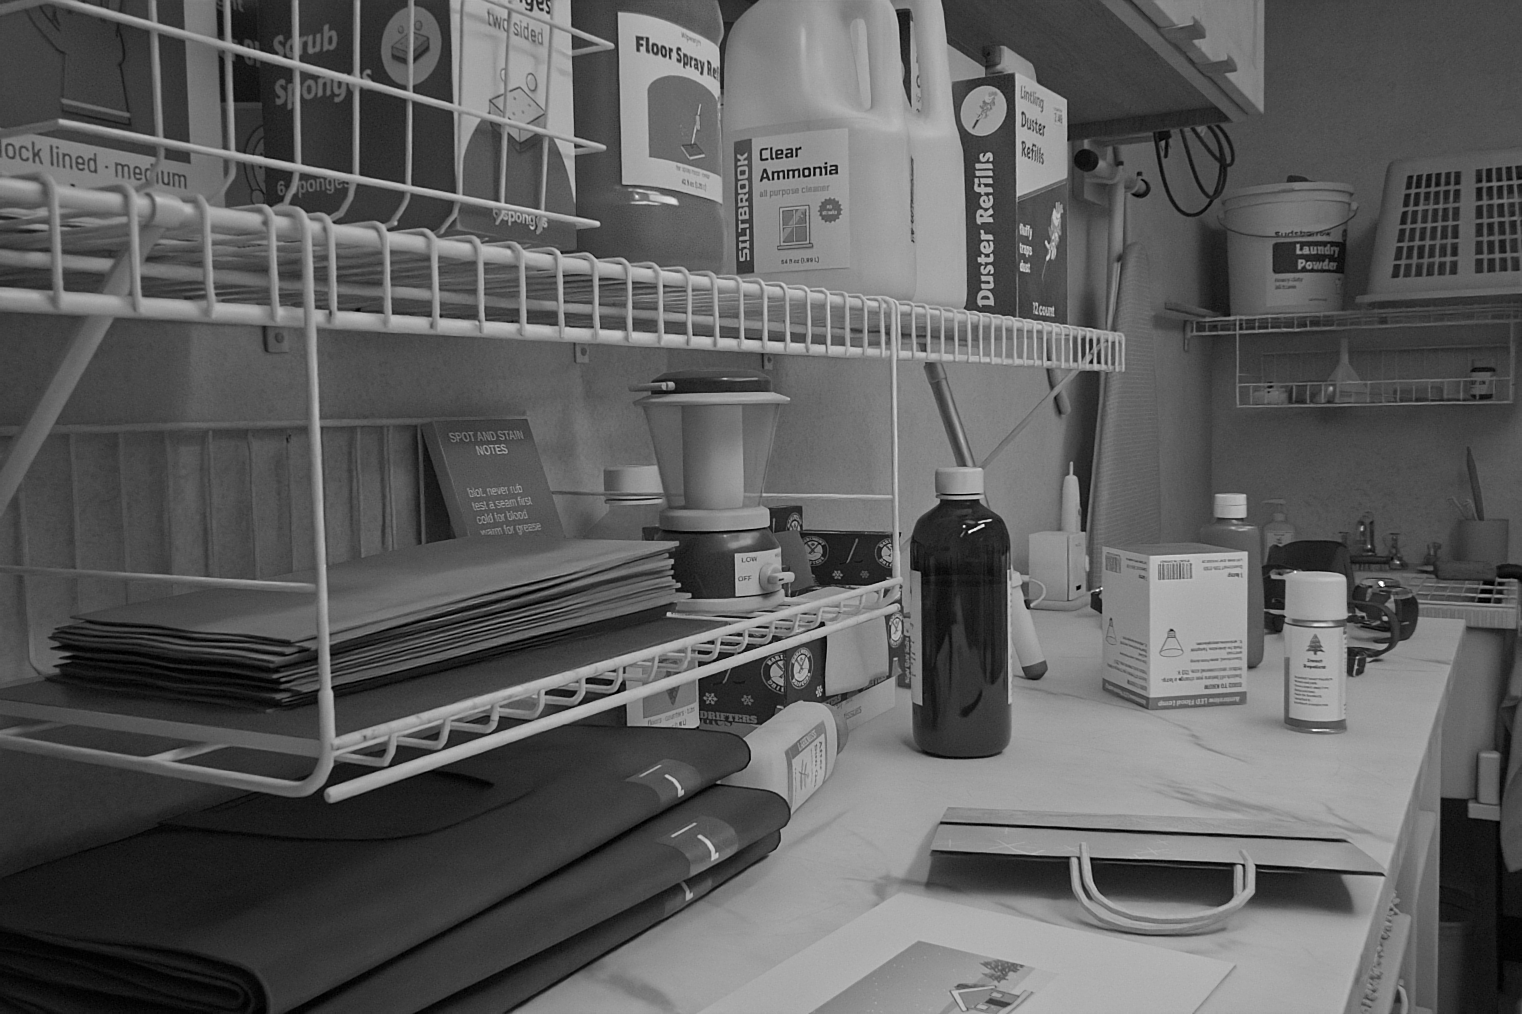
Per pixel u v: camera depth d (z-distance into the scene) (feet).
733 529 2.760
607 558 2.428
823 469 4.840
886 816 3.173
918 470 5.586
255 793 2.574
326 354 2.843
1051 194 3.987
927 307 3.062
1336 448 10.201
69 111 1.745
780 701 3.604
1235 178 10.418
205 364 2.585
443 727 1.702
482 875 2.088
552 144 2.045
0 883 2.074
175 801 2.544
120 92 1.812
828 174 2.965
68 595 2.351
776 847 2.898
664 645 2.121
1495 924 8.104
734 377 2.736
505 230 1.952
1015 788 3.384
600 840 2.367
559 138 2.013
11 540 2.262
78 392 2.361
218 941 1.814
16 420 2.266
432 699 1.861
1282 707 4.220
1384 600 5.250
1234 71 5.379
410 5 1.747
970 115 3.810
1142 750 3.731
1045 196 3.944
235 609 2.093
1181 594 4.205
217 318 1.425
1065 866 2.806
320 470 1.523
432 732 3.137
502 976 2.140
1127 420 7.257
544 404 3.471
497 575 2.311
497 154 1.931
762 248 3.044
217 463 2.613
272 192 2.017
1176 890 2.655
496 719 1.785
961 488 3.670
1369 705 4.224
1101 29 4.966
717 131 2.431
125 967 1.848
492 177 1.923
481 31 1.897
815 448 4.783
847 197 2.959
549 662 2.122
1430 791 5.804
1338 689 3.867
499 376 3.319
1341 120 10.031
